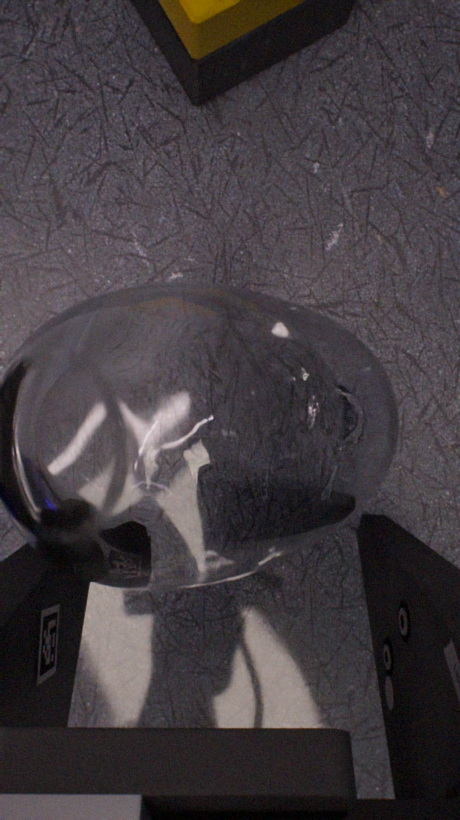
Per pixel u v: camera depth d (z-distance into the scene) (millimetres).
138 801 71
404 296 243
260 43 219
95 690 236
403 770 133
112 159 237
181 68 224
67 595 148
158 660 237
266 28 211
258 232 240
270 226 241
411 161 244
